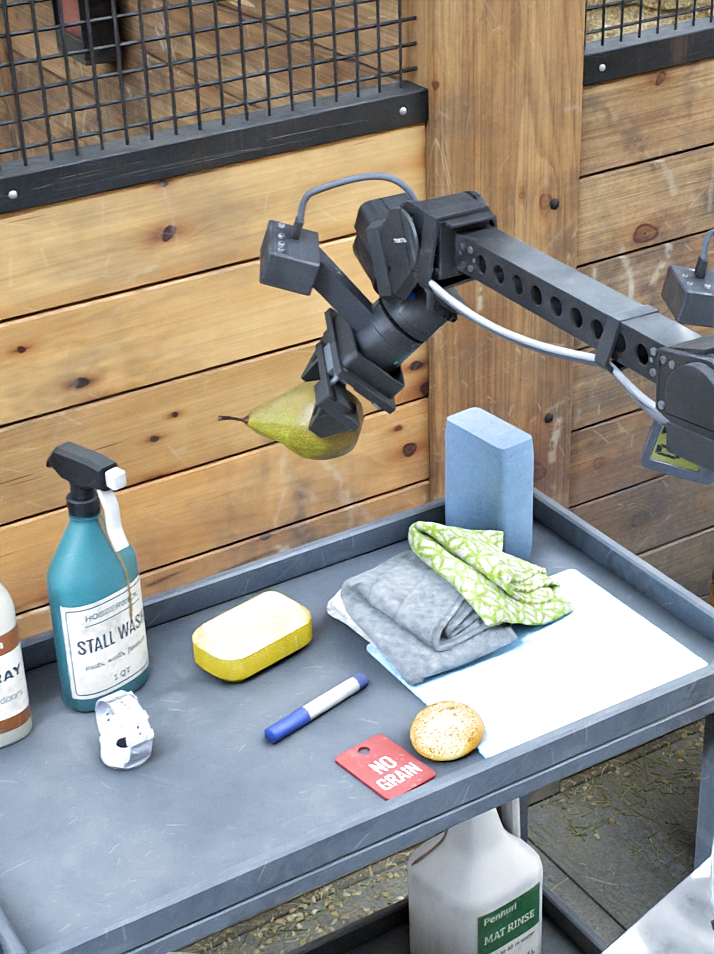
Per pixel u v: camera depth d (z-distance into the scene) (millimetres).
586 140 2386
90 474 1676
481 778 1649
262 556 2382
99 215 2040
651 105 2423
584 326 1279
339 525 2433
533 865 2219
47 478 2148
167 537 2283
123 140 2057
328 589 1996
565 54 2281
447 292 1517
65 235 2027
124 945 1490
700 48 2419
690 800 2877
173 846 1614
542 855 2769
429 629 1816
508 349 2439
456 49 2187
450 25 2168
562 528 2071
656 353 1205
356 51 2154
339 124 2157
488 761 1654
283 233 1506
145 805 1668
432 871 2207
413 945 2292
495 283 1380
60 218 2015
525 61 2251
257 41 2786
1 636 1696
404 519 2071
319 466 2371
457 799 1643
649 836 2800
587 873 2730
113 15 1967
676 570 2860
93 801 1675
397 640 1826
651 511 2769
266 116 2123
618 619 1916
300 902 2691
